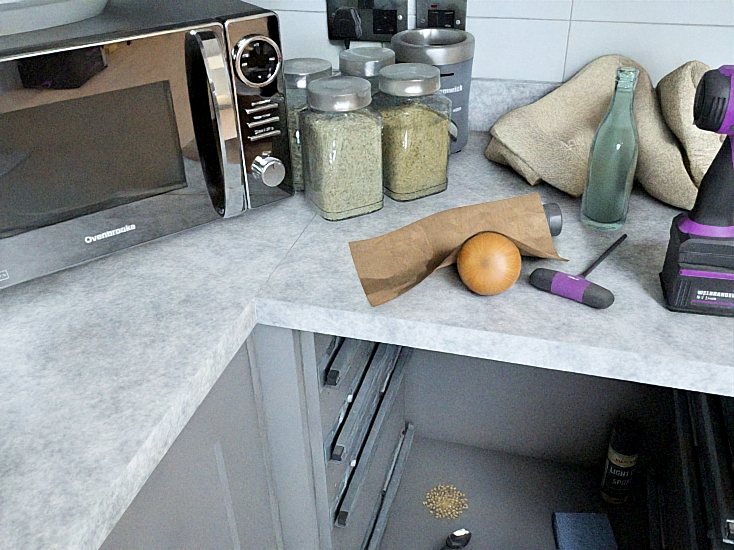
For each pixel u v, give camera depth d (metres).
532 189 1.068
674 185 0.963
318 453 1.015
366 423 1.249
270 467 1.021
